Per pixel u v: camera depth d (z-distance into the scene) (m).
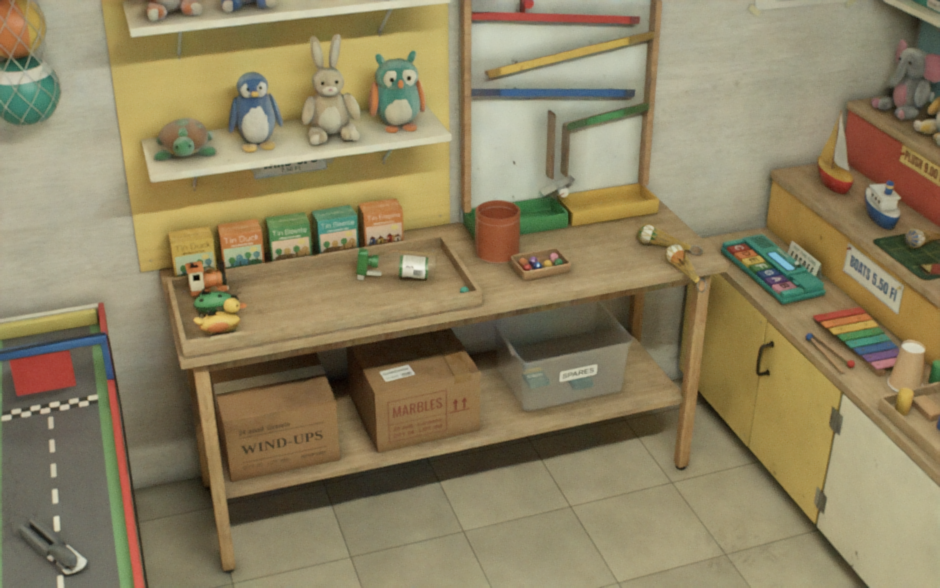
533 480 3.553
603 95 3.333
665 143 3.543
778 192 3.680
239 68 3.003
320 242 3.208
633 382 3.541
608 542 3.316
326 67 3.079
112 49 2.874
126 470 2.544
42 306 3.137
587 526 3.374
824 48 3.569
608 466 3.609
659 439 3.725
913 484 2.801
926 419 2.881
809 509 3.280
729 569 3.219
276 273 3.156
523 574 3.207
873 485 2.963
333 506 3.450
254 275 3.140
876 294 3.272
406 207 3.352
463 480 3.553
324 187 3.239
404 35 3.107
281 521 3.392
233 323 2.862
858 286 3.351
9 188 2.957
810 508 3.274
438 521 3.394
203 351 2.830
